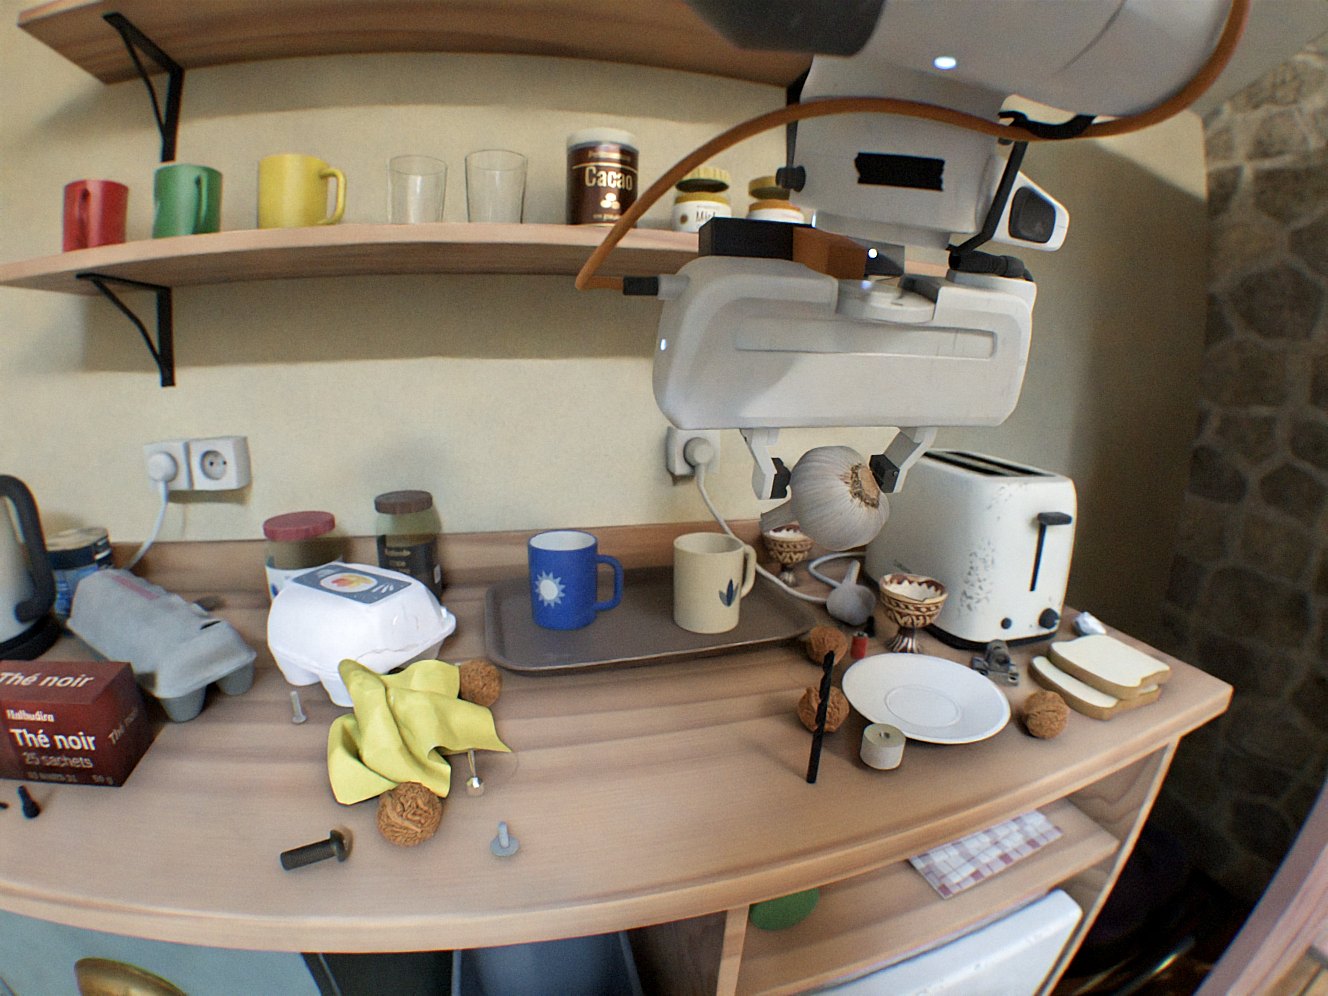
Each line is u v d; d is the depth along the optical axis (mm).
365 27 538
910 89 178
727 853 324
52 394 577
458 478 744
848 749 425
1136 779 526
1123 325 981
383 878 287
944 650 581
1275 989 588
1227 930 781
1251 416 966
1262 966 426
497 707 479
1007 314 256
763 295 225
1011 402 284
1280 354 882
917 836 338
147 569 644
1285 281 845
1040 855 538
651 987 660
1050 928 524
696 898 301
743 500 848
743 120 732
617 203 589
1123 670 461
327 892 269
